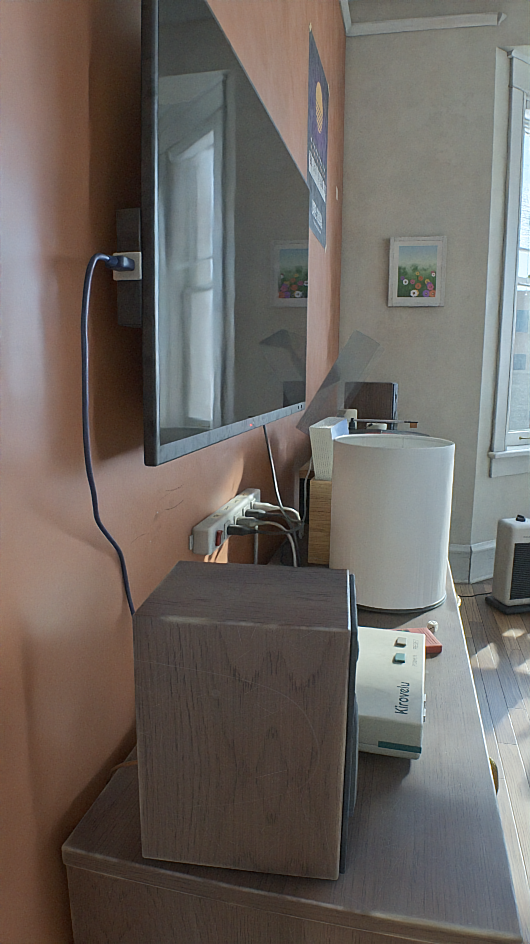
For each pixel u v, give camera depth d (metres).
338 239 2.689
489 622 2.450
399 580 1.109
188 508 0.942
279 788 0.504
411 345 2.810
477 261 2.685
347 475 1.131
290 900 0.498
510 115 2.610
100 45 0.601
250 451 1.308
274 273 1.131
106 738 0.698
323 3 1.999
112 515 0.692
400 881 0.515
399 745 0.678
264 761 0.502
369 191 2.746
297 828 0.509
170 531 0.872
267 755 0.501
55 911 0.593
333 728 0.489
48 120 0.524
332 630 0.476
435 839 0.565
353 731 0.531
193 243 0.703
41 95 0.511
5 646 0.506
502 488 2.959
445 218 2.688
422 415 2.847
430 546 1.114
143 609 0.507
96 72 0.598
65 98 0.548
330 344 2.573
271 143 1.056
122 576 0.724
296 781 0.501
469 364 2.762
